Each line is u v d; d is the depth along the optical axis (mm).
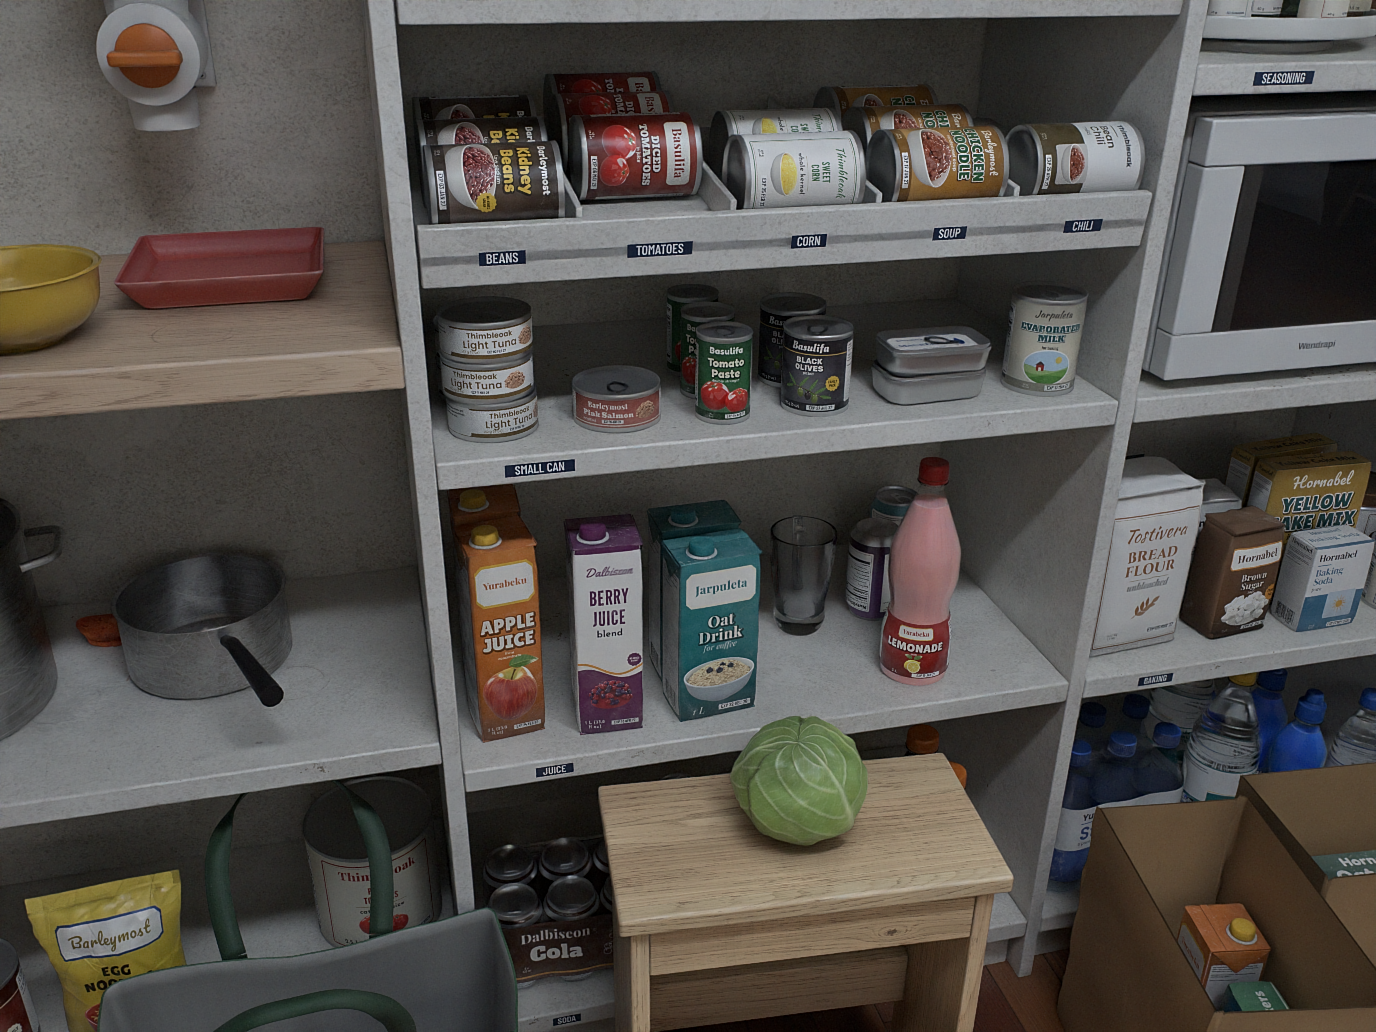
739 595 1273
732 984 1359
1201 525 1501
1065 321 1218
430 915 1526
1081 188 1142
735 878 1138
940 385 1221
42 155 1243
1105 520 1306
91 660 1345
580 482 1553
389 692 1296
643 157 1100
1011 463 1475
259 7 1234
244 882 1604
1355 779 1481
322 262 1153
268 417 1417
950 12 1036
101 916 1282
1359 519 1567
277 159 1300
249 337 1054
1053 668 1420
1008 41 1381
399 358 1038
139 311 1117
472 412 1120
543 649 1447
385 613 1439
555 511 1562
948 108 1177
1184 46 1094
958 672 1411
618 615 1240
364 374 1036
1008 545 1504
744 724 1318
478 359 1096
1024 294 1241
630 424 1154
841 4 1009
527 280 1046
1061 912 1569
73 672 1324
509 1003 1239
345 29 1262
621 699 1287
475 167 1003
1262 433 1792
